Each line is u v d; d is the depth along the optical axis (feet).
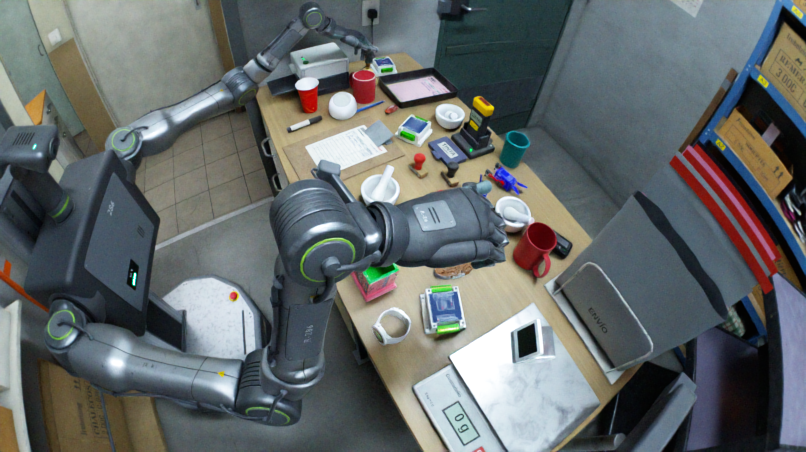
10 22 2.909
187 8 4.998
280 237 0.850
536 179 3.208
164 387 1.295
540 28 5.368
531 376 1.912
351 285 2.431
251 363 1.475
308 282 0.891
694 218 1.333
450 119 3.366
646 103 5.093
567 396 1.831
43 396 1.995
